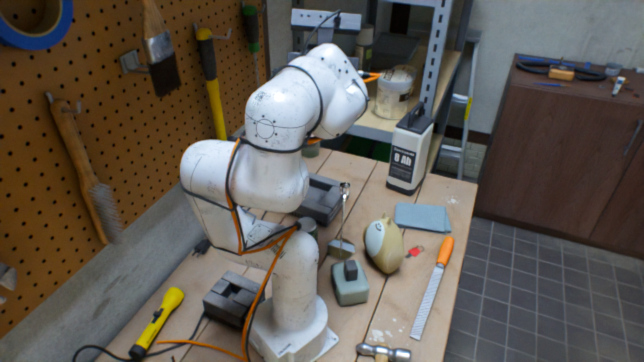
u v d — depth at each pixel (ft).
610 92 6.141
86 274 2.501
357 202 3.942
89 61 2.082
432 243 3.533
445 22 3.606
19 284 2.028
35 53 1.829
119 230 2.555
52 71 1.919
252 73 3.550
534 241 7.518
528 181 7.059
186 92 2.818
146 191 2.692
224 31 3.045
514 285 6.741
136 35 2.313
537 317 6.283
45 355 2.371
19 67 1.781
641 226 6.732
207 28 2.859
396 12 7.746
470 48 7.601
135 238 2.819
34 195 1.986
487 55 7.554
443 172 9.134
